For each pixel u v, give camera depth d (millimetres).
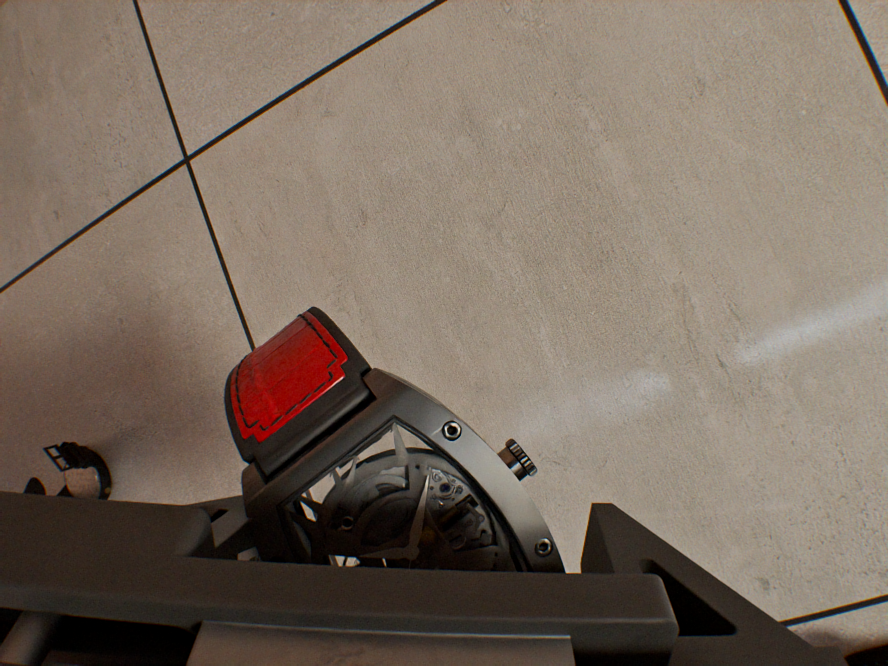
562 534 397
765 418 348
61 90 516
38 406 562
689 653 95
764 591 356
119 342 515
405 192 412
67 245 528
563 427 390
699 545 367
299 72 431
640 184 360
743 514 357
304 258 443
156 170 484
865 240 321
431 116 401
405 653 69
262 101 444
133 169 493
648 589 74
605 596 73
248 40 444
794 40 323
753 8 328
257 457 111
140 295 502
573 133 371
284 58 434
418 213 410
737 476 356
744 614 102
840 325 330
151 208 489
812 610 347
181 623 71
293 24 429
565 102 371
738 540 359
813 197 328
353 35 414
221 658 67
